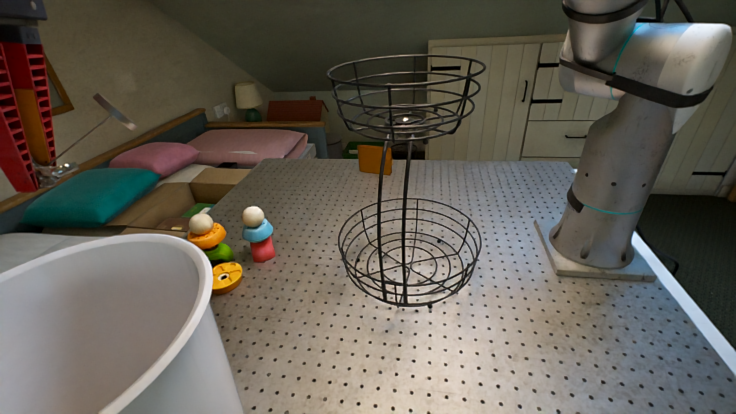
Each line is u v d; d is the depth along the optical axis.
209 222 0.718
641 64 0.498
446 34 2.177
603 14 0.469
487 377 0.504
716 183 2.423
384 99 3.304
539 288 0.647
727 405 0.452
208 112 2.469
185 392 0.307
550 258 0.703
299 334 0.590
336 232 0.842
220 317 0.631
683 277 1.829
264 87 3.270
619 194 0.592
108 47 1.696
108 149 1.716
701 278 1.815
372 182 1.061
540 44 2.160
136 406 0.260
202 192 1.498
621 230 0.629
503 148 2.540
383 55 2.515
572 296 0.625
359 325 0.598
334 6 1.914
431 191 0.991
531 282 0.661
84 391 0.444
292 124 2.223
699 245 2.039
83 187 1.296
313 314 0.625
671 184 2.481
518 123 2.424
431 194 0.977
